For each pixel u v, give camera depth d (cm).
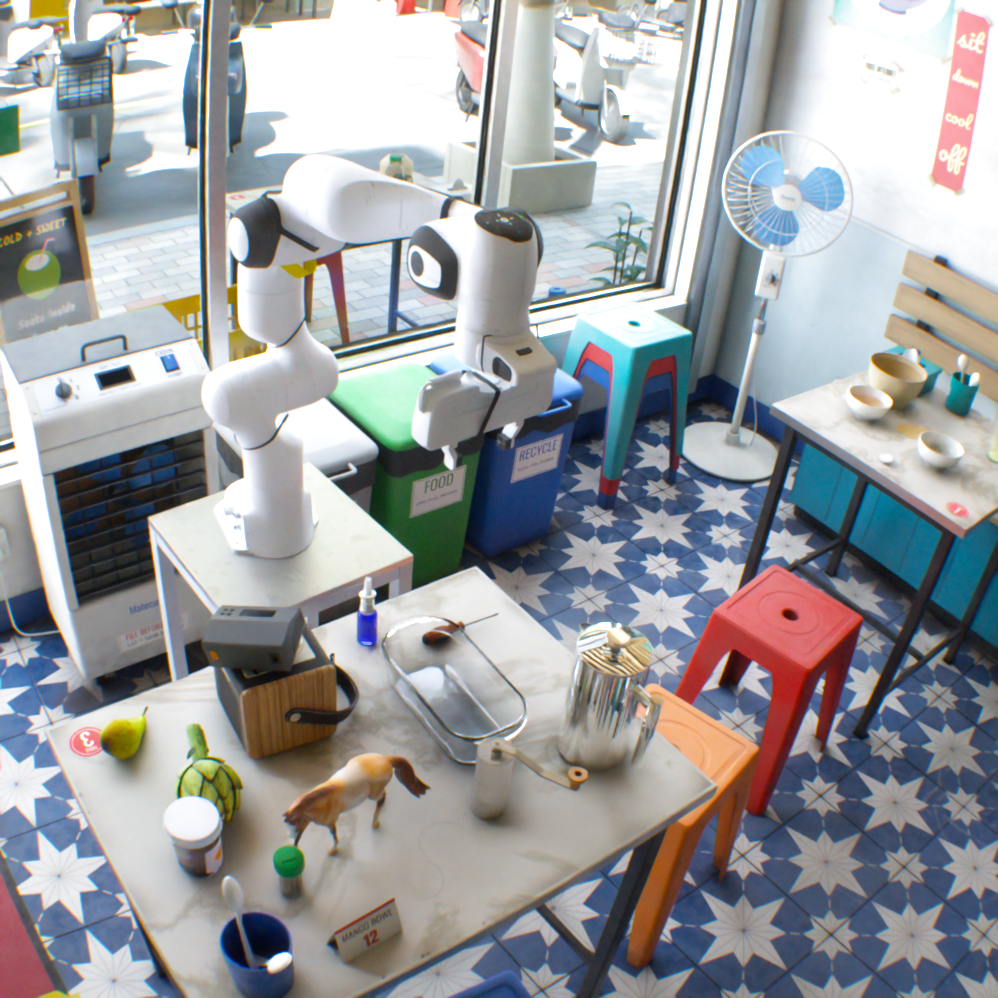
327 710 137.3
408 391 267.7
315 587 178.8
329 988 107.2
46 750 218.9
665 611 286.1
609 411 311.7
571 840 129.8
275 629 129.0
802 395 245.8
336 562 185.3
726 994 183.8
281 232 139.4
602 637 134.8
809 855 215.8
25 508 237.2
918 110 280.7
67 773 128.5
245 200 330.8
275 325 159.1
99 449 201.9
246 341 284.9
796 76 315.3
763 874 211.0
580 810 134.3
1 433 329.9
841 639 213.5
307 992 106.3
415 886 121.4
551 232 544.3
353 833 127.4
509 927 195.8
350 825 128.5
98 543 239.5
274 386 165.6
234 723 137.0
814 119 316.1
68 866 192.7
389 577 188.3
